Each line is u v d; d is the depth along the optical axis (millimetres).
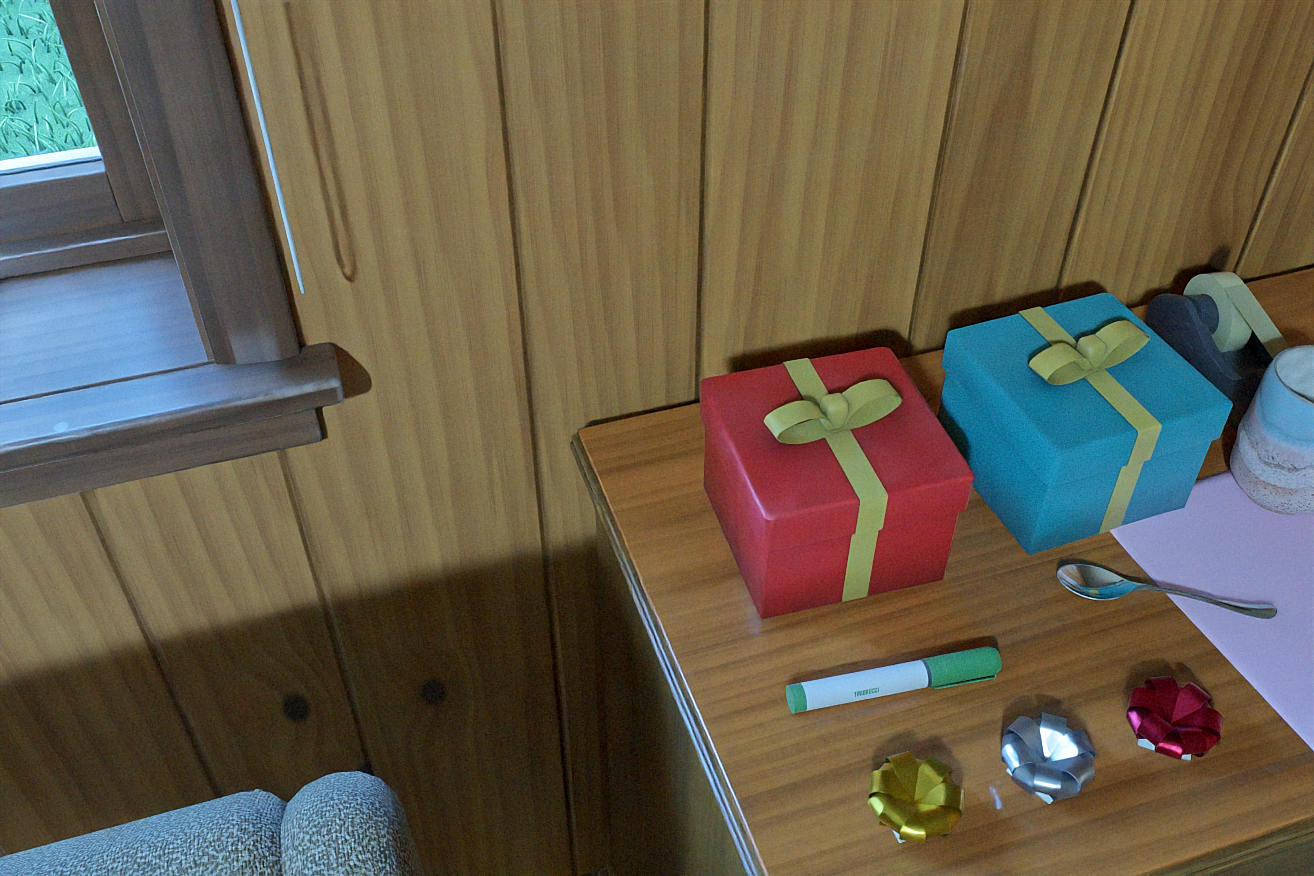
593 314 923
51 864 487
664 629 803
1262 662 780
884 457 777
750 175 886
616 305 924
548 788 1317
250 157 747
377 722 1154
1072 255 1043
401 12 731
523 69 779
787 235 932
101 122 888
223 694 1063
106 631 974
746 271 942
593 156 835
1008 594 823
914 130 906
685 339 967
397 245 832
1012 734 717
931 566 819
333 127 764
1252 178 1052
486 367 923
